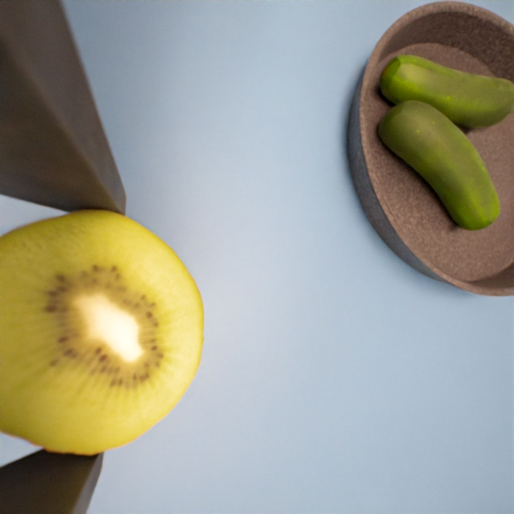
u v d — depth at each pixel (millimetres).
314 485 235
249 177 242
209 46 242
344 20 284
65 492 54
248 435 224
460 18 287
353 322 258
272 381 233
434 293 287
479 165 251
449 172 253
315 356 245
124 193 77
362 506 246
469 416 286
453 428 279
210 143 235
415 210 285
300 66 265
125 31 223
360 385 255
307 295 248
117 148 215
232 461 219
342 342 253
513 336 312
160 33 231
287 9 266
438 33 299
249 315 232
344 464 244
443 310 288
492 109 273
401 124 246
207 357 220
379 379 261
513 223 323
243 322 230
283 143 254
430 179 269
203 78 238
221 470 216
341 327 254
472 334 296
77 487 55
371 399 257
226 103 242
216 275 227
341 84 276
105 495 194
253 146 245
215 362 221
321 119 267
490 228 312
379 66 288
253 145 245
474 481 281
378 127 281
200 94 236
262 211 243
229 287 229
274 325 237
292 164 254
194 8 241
